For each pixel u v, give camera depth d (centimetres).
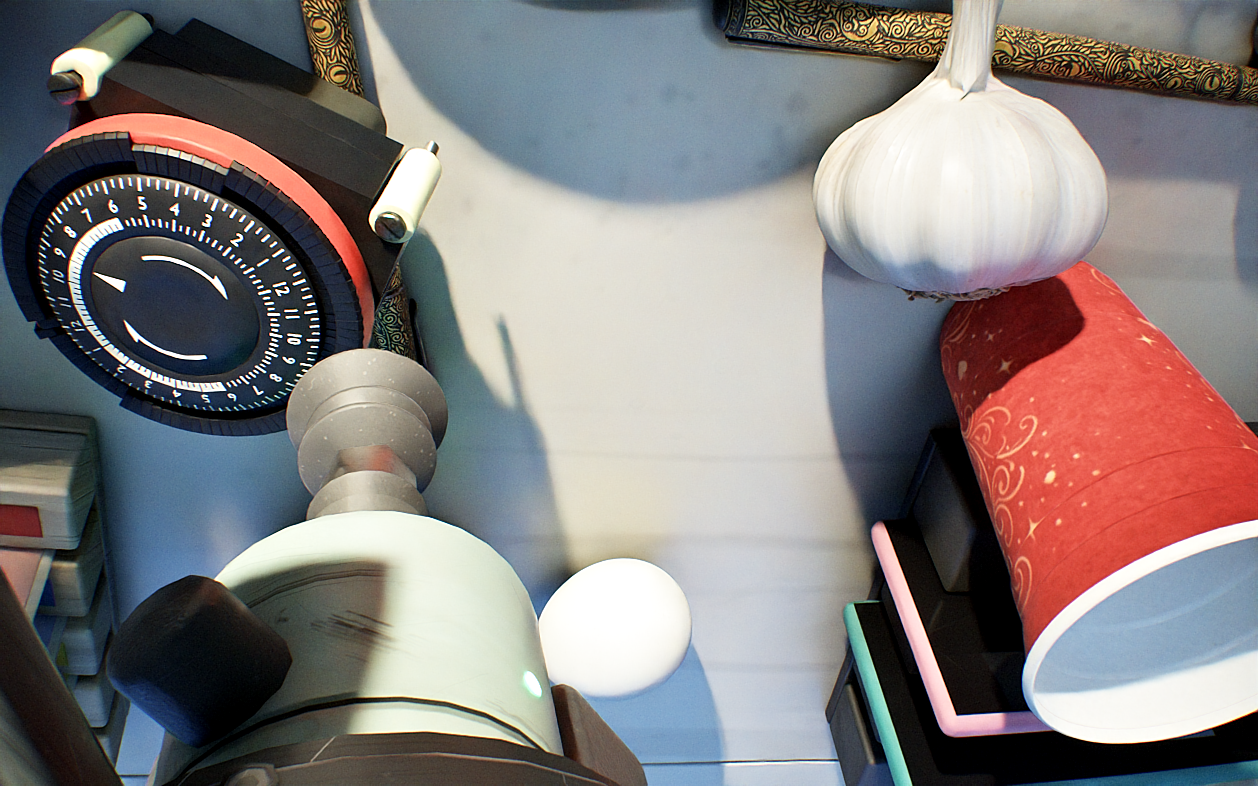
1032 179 21.6
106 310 20.6
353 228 20.5
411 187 20.7
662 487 33.9
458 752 7.8
